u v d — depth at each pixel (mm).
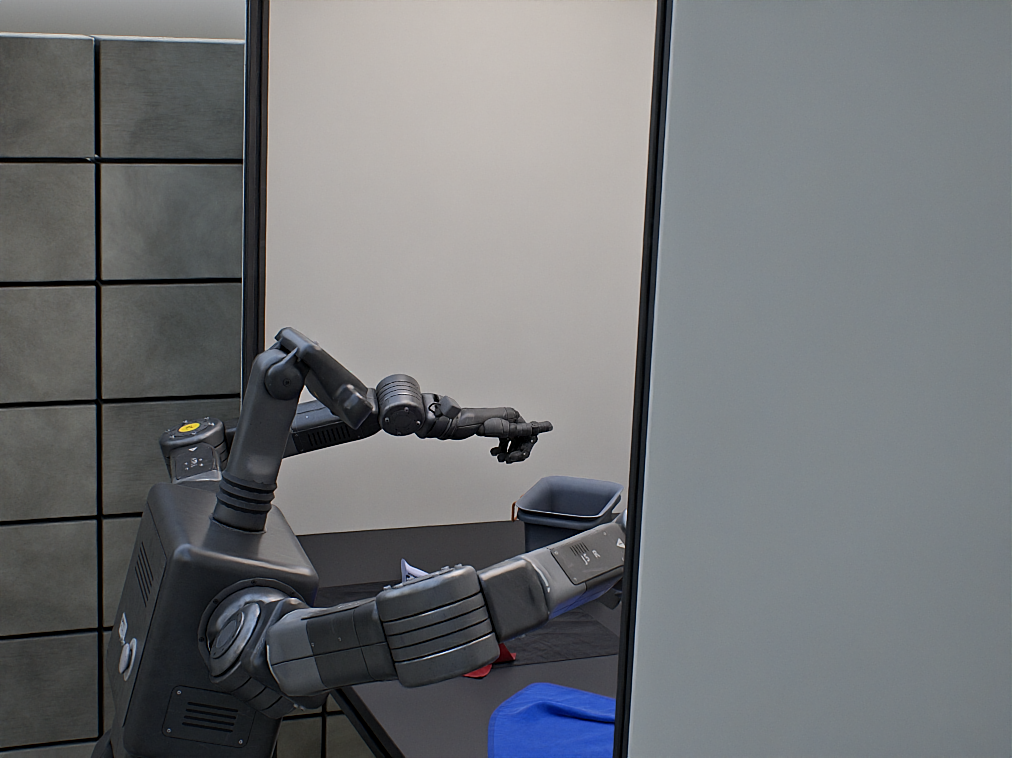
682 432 1458
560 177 2967
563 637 2518
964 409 1554
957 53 1476
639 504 1471
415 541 2929
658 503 1464
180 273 2981
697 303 1438
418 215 2893
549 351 3027
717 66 1400
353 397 2004
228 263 3007
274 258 2822
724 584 1504
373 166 2848
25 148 2847
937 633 1595
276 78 2763
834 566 1540
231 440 2595
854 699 1578
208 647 1949
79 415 2969
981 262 1528
